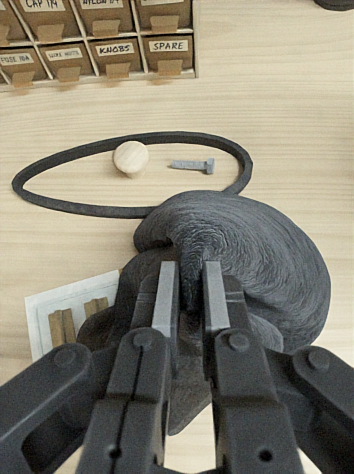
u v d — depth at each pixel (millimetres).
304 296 183
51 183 287
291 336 212
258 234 154
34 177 292
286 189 265
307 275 185
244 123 294
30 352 233
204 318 93
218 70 322
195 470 196
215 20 355
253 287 154
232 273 136
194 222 124
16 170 297
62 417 80
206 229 121
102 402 61
